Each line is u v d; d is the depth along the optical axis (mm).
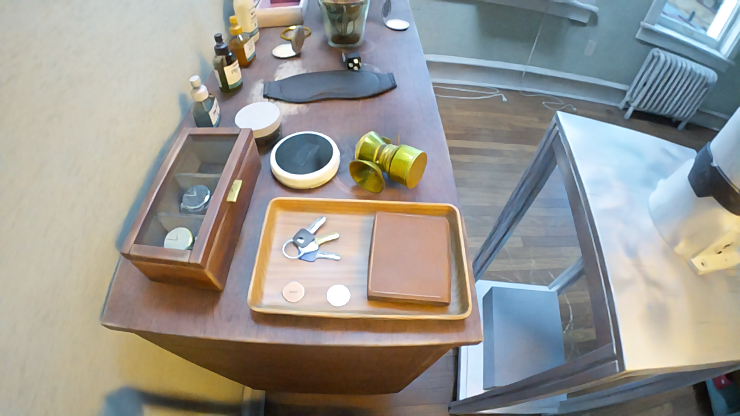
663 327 328
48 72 241
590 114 2076
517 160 1734
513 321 970
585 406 772
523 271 1351
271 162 447
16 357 203
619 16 1612
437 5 1696
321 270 378
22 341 215
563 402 887
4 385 181
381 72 626
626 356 310
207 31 618
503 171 1679
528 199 728
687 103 1904
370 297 355
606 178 470
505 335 944
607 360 347
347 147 498
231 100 562
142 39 403
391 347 345
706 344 310
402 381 691
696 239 361
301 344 334
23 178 227
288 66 631
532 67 2006
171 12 467
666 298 351
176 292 355
